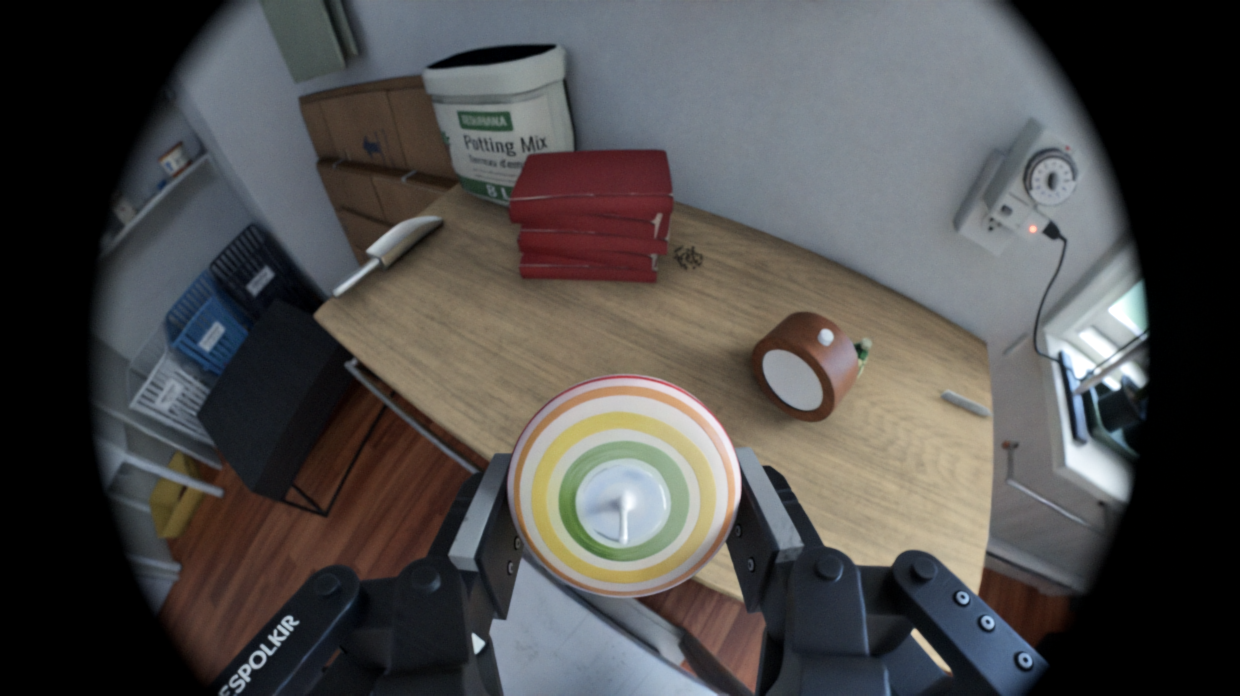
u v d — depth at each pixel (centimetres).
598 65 44.3
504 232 53.9
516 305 45.7
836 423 35.7
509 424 37.2
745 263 48.6
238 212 119.3
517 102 39.9
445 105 43.3
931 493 30.3
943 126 26.9
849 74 29.4
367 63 60.4
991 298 36.8
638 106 47.4
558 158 41.7
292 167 90.3
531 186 38.2
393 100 61.0
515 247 51.8
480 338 43.2
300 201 99.5
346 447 117.7
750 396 38.0
